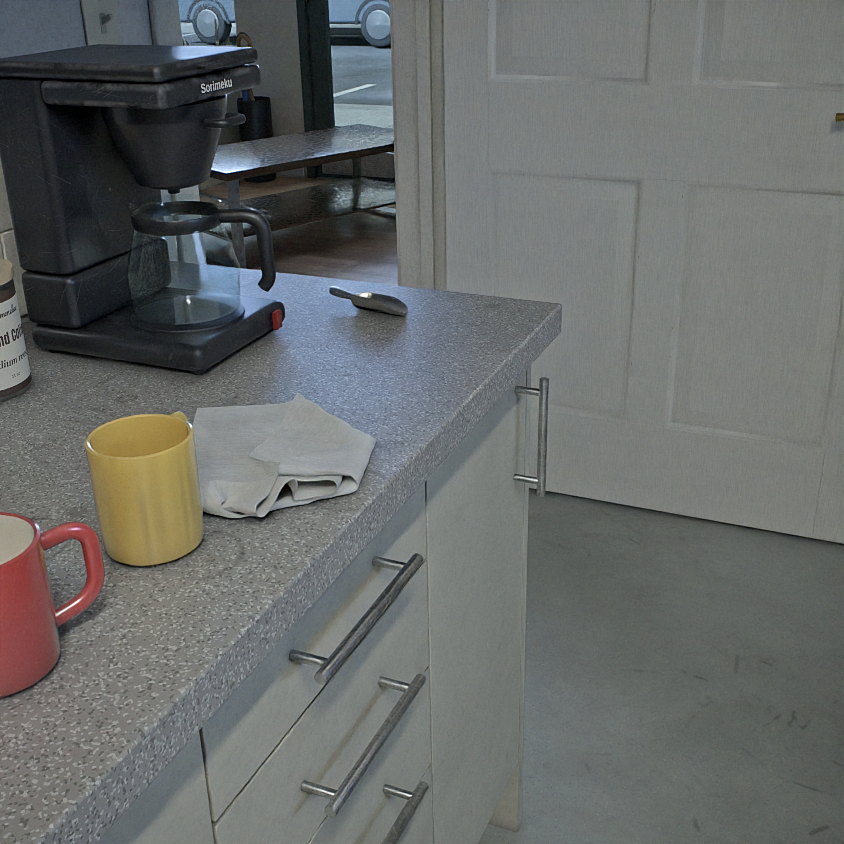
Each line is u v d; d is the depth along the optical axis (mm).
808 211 2283
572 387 2667
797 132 2226
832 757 1900
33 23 1316
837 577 2423
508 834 1754
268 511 873
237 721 835
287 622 801
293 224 4864
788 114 2220
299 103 6434
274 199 5332
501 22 2393
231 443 1014
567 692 2078
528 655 2187
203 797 804
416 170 2656
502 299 1401
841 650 2179
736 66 2230
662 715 2011
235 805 852
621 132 2372
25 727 656
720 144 2297
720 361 2488
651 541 2584
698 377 2525
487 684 1464
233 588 791
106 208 1227
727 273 2402
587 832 1754
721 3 2195
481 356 1214
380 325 1318
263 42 6374
